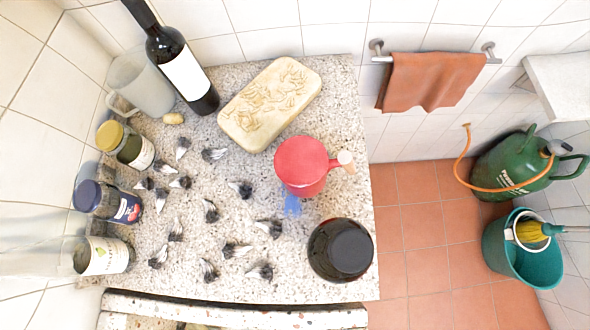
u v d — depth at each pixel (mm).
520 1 444
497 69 656
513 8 459
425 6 478
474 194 1314
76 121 461
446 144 1213
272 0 474
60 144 421
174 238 472
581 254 899
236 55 620
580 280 913
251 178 529
